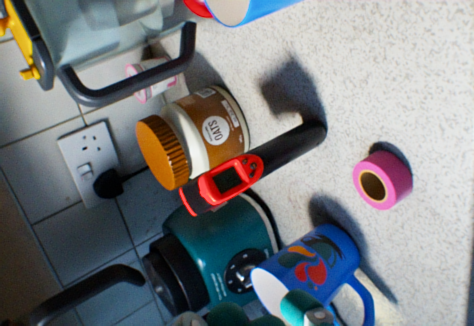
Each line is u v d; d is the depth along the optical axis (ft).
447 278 1.444
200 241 2.172
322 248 1.714
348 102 1.473
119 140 2.770
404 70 1.235
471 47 1.051
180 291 2.187
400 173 1.363
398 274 1.644
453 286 1.437
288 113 1.783
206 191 1.427
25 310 2.808
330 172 1.721
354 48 1.351
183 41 1.783
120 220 2.954
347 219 1.761
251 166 1.446
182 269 2.172
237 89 2.035
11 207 2.559
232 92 2.085
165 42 2.464
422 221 1.427
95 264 2.953
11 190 2.499
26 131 2.448
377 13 1.228
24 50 1.626
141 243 3.113
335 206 1.791
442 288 1.483
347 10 1.310
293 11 1.503
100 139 2.665
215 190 1.435
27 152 2.485
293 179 1.968
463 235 1.313
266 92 1.849
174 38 2.349
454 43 1.081
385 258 1.667
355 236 1.766
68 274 2.865
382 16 1.219
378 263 1.717
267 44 1.702
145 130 2.016
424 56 1.165
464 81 1.102
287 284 1.590
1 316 2.732
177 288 2.180
